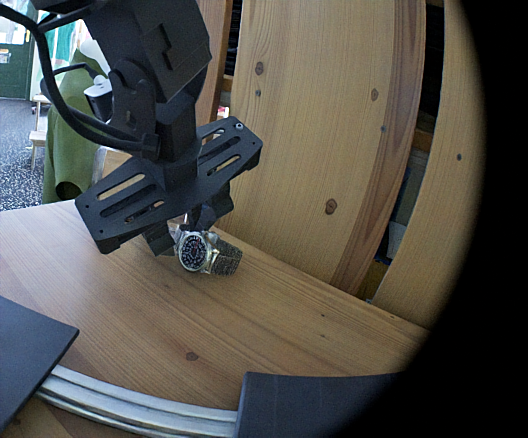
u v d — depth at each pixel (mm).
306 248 348
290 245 366
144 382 175
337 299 253
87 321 230
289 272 307
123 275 293
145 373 183
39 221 370
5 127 3634
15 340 170
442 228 205
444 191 207
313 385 134
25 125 3824
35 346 168
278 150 380
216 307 255
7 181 2281
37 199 2088
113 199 254
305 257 348
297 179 360
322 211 333
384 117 270
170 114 204
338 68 310
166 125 199
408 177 772
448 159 204
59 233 351
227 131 276
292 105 362
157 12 153
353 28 288
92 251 327
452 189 198
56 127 860
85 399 140
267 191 394
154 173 254
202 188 244
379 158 276
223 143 270
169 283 287
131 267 307
